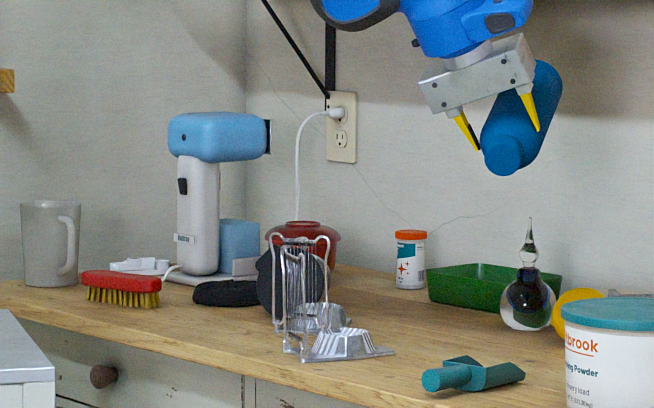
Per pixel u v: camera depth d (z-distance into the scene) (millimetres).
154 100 3166
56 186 3058
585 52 2702
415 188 2984
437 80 2147
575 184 2733
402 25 2983
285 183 3224
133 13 3124
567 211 2748
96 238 3116
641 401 1976
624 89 2653
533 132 2170
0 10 2963
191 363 2465
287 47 3197
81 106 3075
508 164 2147
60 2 3032
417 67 2963
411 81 2976
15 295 2759
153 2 3147
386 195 3036
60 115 3051
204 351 2385
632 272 2663
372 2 2099
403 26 2981
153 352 2527
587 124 2708
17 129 3002
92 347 2636
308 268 2575
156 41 3158
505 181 2837
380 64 3027
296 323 2520
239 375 2390
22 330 2297
